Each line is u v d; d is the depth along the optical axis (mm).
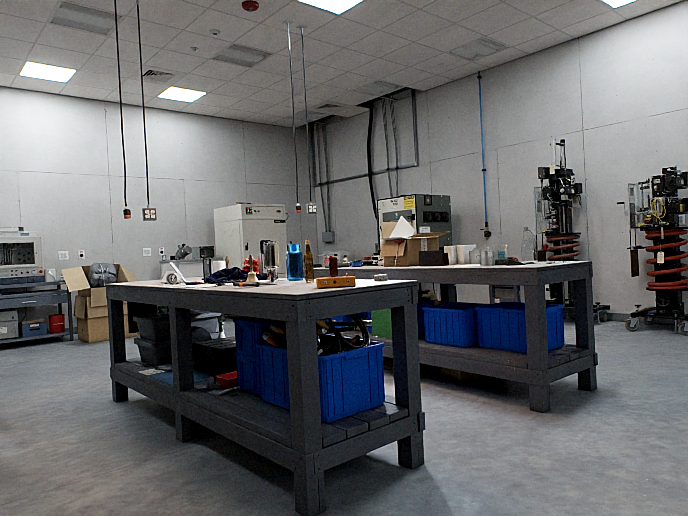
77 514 2110
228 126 9303
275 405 2526
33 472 2563
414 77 7579
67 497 2269
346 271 4431
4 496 2311
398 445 2429
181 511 2090
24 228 7176
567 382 3672
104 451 2798
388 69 7181
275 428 2179
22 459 2744
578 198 6280
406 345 2363
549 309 3402
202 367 3363
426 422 2993
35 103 7303
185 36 5773
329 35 5946
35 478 2490
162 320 3590
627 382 3595
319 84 7667
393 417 2300
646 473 2212
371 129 9120
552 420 2918
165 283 3282
